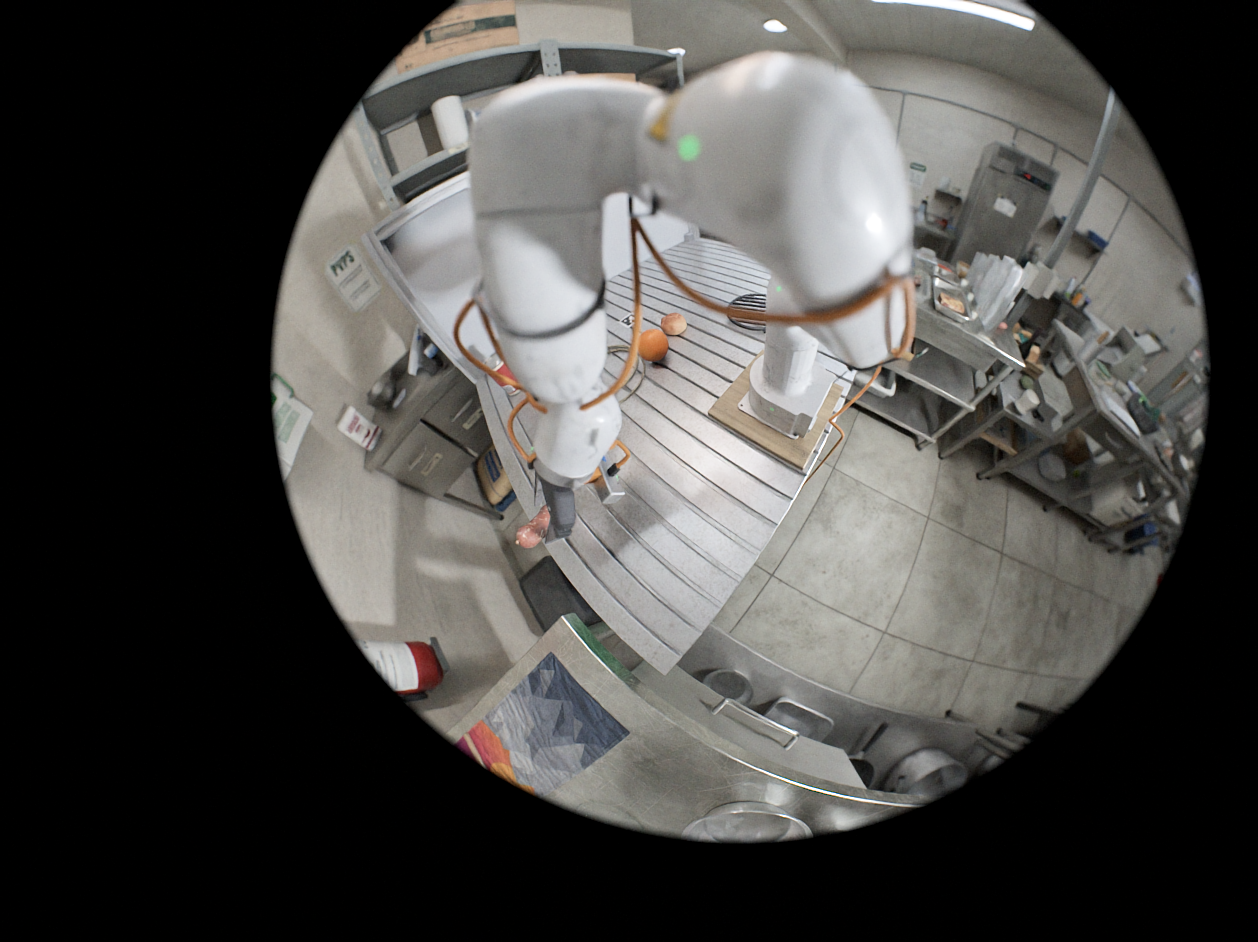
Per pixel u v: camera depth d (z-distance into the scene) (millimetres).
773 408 386
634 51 482
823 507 1105
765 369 379
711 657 526
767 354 351
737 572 286
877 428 1386
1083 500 585
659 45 1216
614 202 719
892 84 1316
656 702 156
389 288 402
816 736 266
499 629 372
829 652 631
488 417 447
